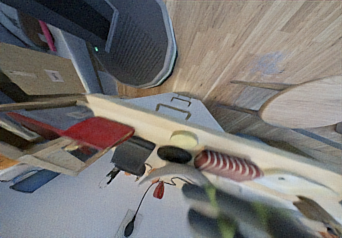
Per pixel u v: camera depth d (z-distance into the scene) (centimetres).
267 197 20.2
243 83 47.6
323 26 37.3
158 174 10.8
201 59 56.5
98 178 39.4
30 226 25.0
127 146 16.1
